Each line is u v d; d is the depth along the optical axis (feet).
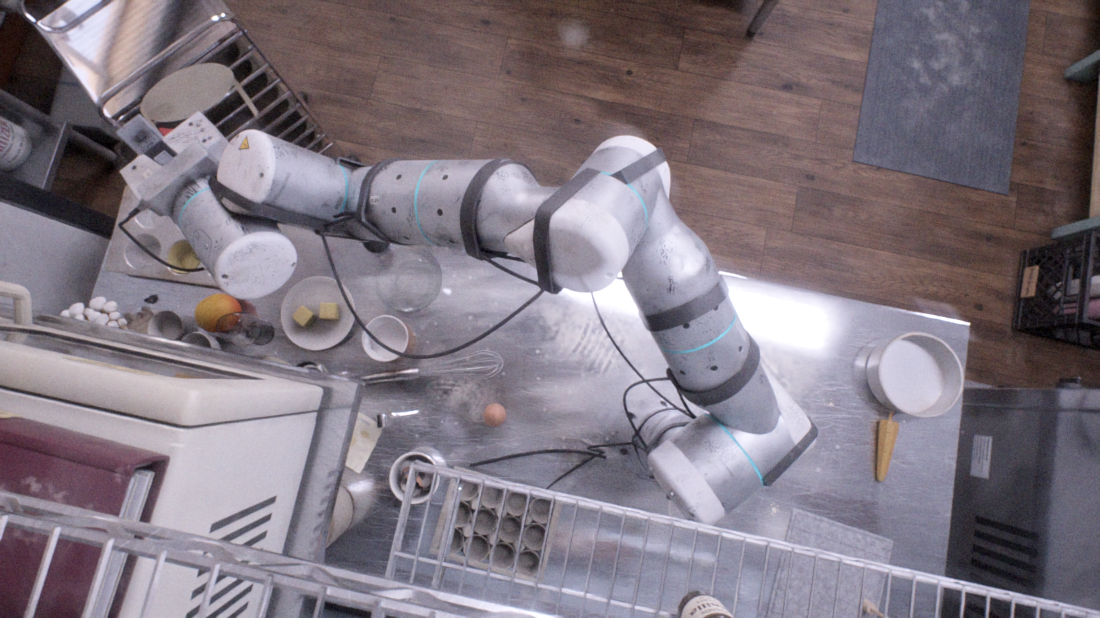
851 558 2.017
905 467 3.792
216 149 2.672
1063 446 3.418
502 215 2.014
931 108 7.286
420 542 1.940
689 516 2.474
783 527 3.735
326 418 2.353
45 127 6.073
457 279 3.971
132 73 4.115
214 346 3.753
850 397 3.858
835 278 6.978
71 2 4.454
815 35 7.446
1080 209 7.111
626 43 7.425
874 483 3.776
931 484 3.776
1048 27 7.469
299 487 2.313
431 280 3.969
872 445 3.812
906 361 3.889
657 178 2.094
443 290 3.959
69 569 1.230
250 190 2.194
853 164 7.191
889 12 7.481
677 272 2.101
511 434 3.818
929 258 7.017
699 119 7.275
